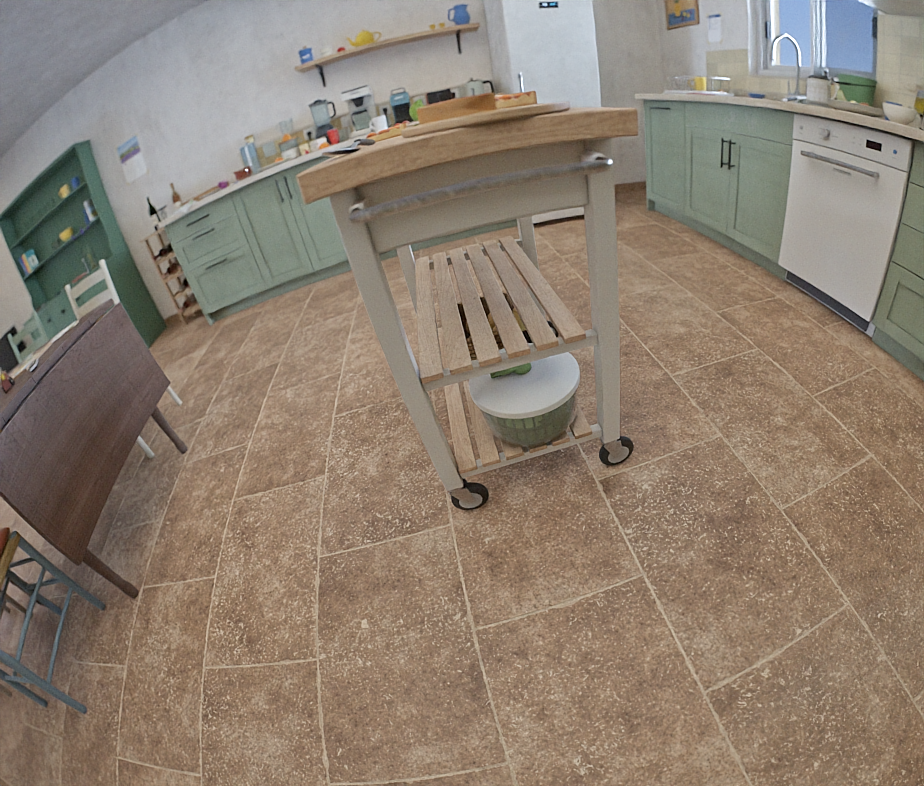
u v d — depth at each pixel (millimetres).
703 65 2333
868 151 1058
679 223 2640
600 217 663
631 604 809
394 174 477
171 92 1641
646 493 1035
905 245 1080
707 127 1911
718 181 2032
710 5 1932
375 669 716
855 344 1419
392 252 2698
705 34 2139
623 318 1710
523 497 1068
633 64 2734
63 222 1630
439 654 748
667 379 1377
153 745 433
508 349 790
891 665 558
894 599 669
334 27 1913
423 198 468
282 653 724
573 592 848
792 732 522
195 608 788
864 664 582
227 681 639
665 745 561
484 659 738
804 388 1262
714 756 524
